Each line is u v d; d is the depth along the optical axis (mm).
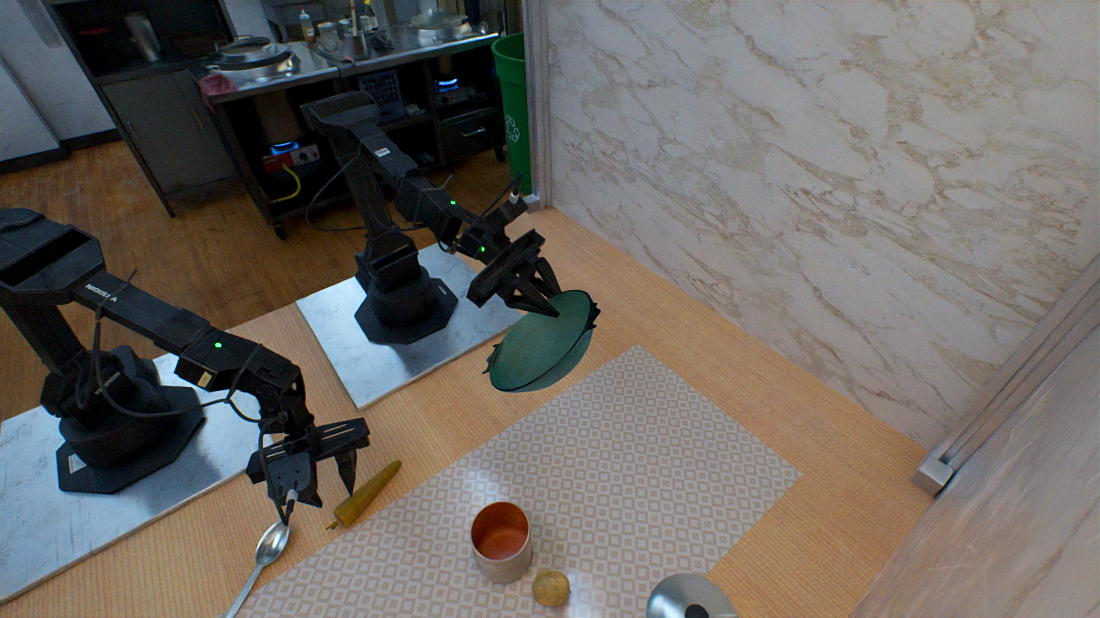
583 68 1093
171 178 2775
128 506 761
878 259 754
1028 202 587
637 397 910
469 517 748
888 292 762
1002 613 201
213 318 2205
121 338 2121
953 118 611
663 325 1052
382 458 827
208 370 572
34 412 898
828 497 762
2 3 3057
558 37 1116
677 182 1012
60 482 783
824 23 680
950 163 632
